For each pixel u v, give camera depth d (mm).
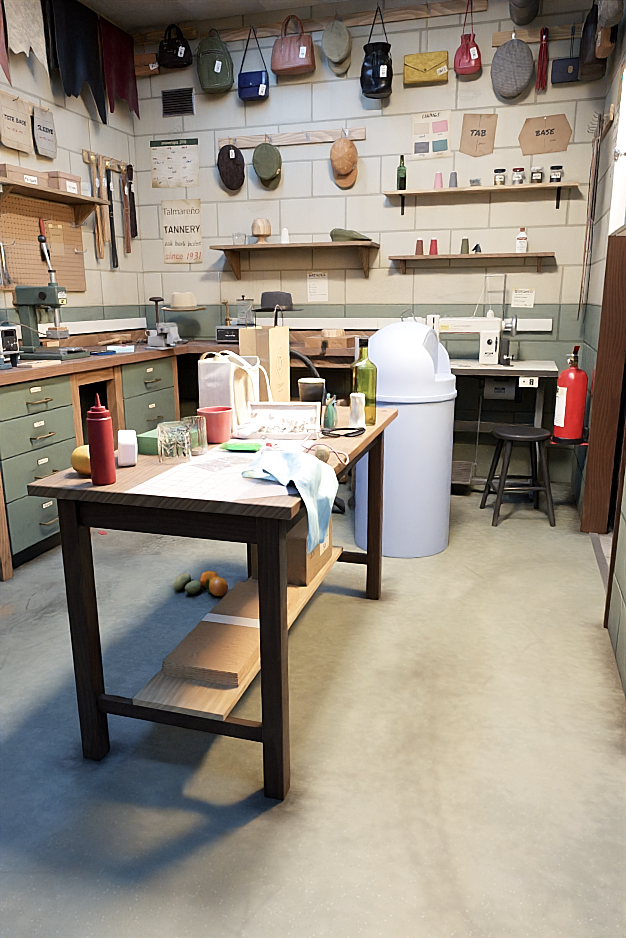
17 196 3644
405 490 3066
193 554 3210
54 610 2644
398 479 3059
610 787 1677
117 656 2303
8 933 1302
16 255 3631
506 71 3805
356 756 1795
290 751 1817
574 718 1950
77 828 1558
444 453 3095
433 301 4354
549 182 4004
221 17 4318
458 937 1288
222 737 1876
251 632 1965
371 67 3973
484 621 2533
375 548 2665
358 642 2386
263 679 1571
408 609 2634
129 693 2087
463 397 4443
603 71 3511
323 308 4571
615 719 1944
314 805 1624
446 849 1492
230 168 4416
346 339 3989
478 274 4239
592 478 3399
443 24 3970
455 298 4312
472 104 4024
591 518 3446
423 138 4141
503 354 3949
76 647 1711
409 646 2356
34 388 3006
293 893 1385
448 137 4100
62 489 1554
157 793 1666
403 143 4185
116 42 4224
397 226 4310
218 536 1534
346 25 4102
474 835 1530
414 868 1443
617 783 1690
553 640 2391
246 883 1409
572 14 3777
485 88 3985
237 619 2043
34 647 2366
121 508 1591
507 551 3222
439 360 3223
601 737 1866
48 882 1415
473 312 4300
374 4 4049
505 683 2128
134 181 4713
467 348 4363
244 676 1801
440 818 1581
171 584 2877
